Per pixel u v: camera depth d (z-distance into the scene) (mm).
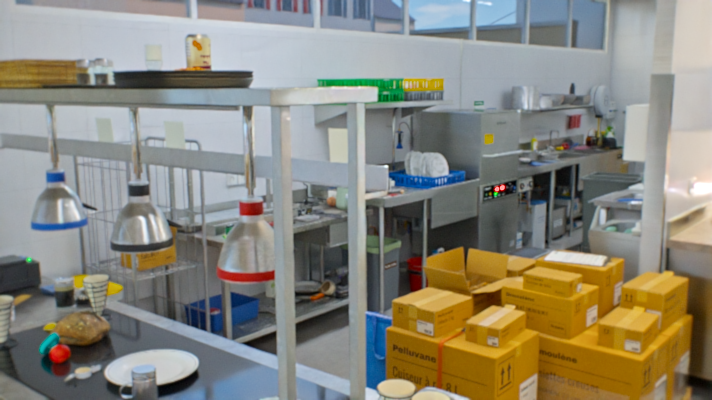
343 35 5765
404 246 6744
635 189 5659
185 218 4264
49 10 3920
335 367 4452
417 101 5750
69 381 2081
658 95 3742
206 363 2207
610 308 3770
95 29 4116
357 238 1658
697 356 3898
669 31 3667
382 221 5261
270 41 5165
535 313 3486
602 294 3660
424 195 5554
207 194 4871
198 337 2448
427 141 6489
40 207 2289
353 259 1674
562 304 3381
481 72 7491
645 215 3871
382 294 5359
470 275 4083
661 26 3688
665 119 3736
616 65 10196
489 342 3184
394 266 5562
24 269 3038
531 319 3506
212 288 4993
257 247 1676
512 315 3328
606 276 3668
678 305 3621
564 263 3784
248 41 5006
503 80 7871
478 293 3718
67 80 2240
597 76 9905
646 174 3838
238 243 1679
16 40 3780
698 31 3976
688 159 4094
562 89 9072
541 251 5334
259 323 4621
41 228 2278
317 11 5534
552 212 7657
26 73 2161
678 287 3588
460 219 6045
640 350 3194
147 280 4572
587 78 9646
